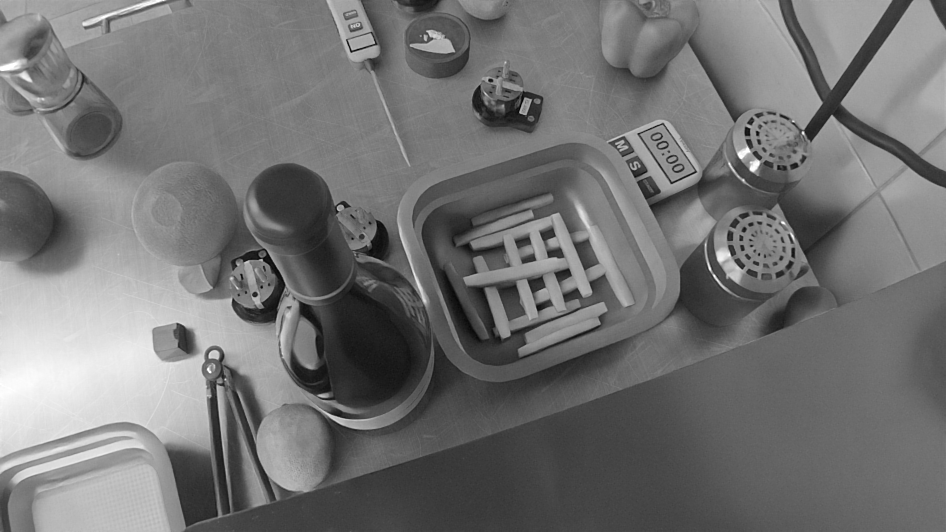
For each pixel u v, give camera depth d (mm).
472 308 497
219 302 508
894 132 448
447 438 473
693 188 551
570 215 539
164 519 443
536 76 591
